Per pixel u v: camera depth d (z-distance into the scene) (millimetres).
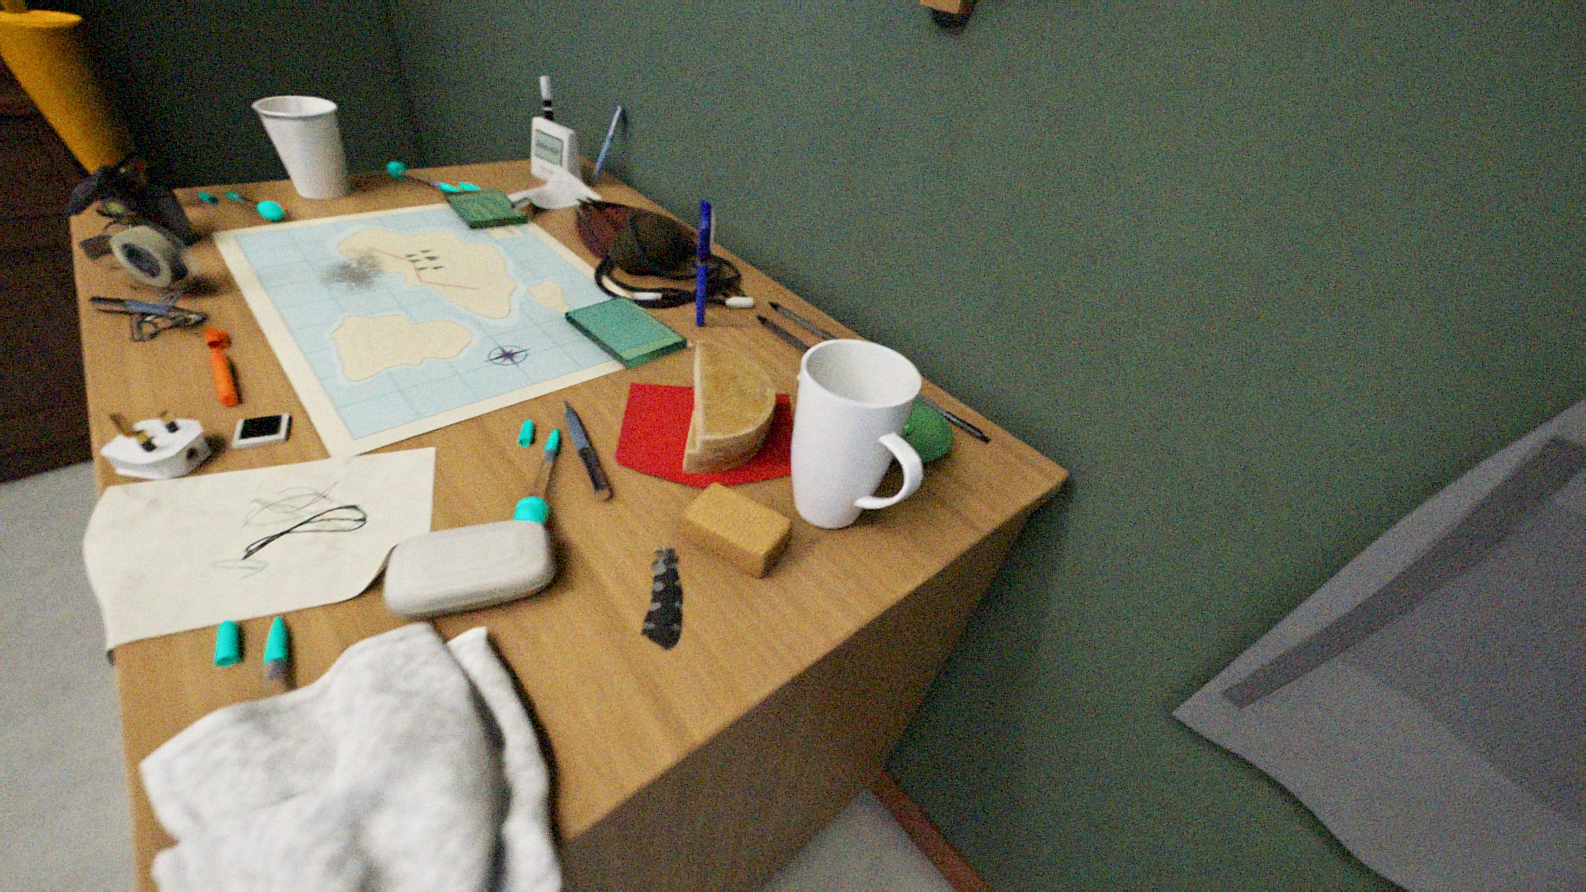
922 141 615
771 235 839
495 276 747
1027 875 912
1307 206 415
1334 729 488
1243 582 532
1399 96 366
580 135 1146
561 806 326
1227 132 433
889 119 635
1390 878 489
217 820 288
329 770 311
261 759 300
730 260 871
